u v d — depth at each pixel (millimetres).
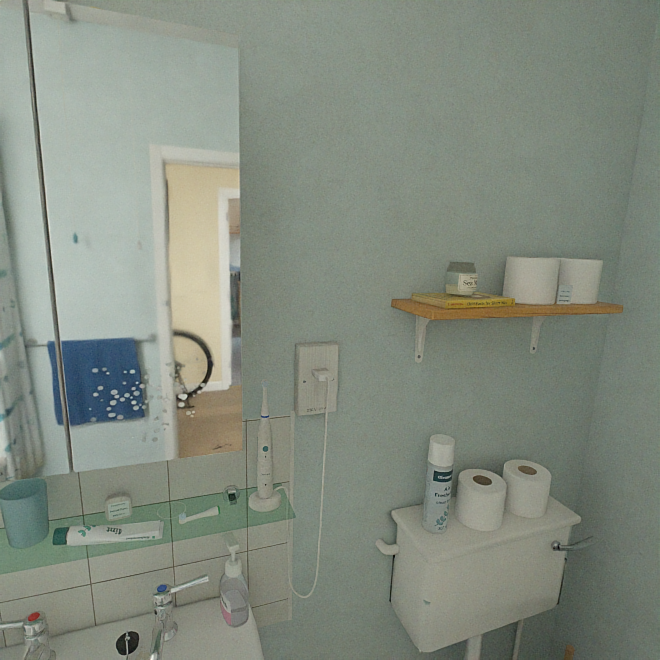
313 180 798
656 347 1039
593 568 1225
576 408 1183
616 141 1034
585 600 1253
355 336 897
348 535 1000
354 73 783
